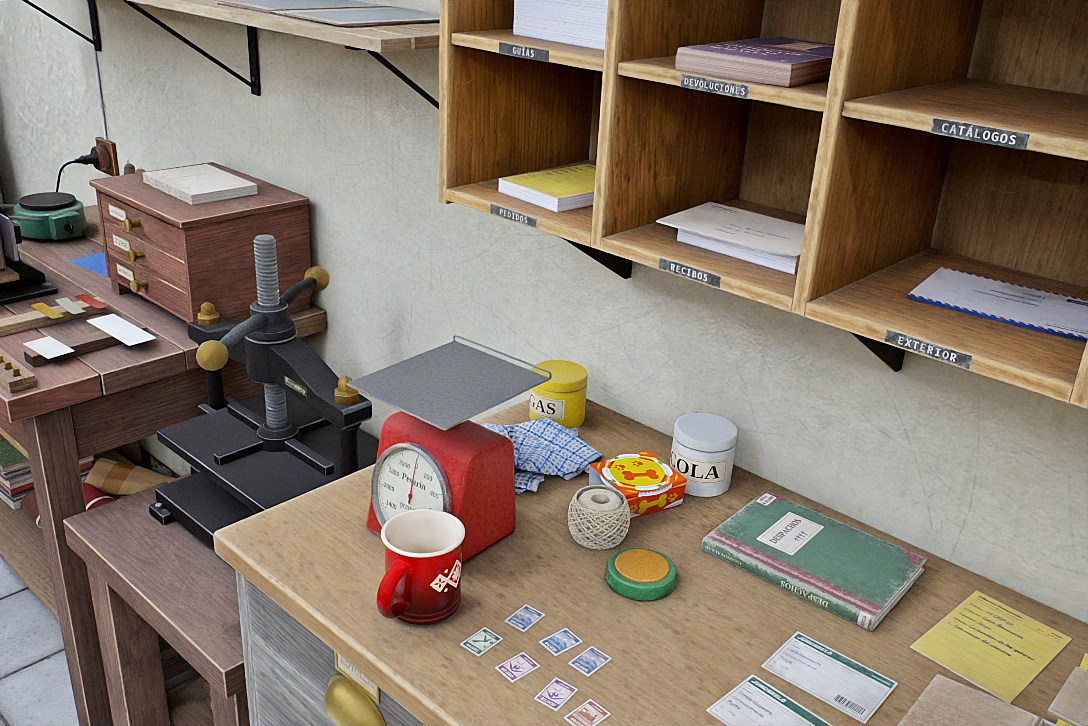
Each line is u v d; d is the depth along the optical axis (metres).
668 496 1.286
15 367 1.673
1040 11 0.986
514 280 1.625
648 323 1.454
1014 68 1.017
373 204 1.829
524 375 1.175
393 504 1.181
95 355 1.779
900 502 1.251
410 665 1.010
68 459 1.754
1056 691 1.022
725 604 1.124
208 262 1.819
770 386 1.337
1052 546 1.133
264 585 1.142
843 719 0.971
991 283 1.012
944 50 0.989
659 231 1.131
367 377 1.149
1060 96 0.959
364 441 1.683
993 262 1.084
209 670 1.432
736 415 1.390
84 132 2.591
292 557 1.164
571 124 1.386
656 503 1.281
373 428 2.032
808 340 1.278
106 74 2.417
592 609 1.105
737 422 1.392
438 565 1.030
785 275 1.014
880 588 1.135
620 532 1.214
